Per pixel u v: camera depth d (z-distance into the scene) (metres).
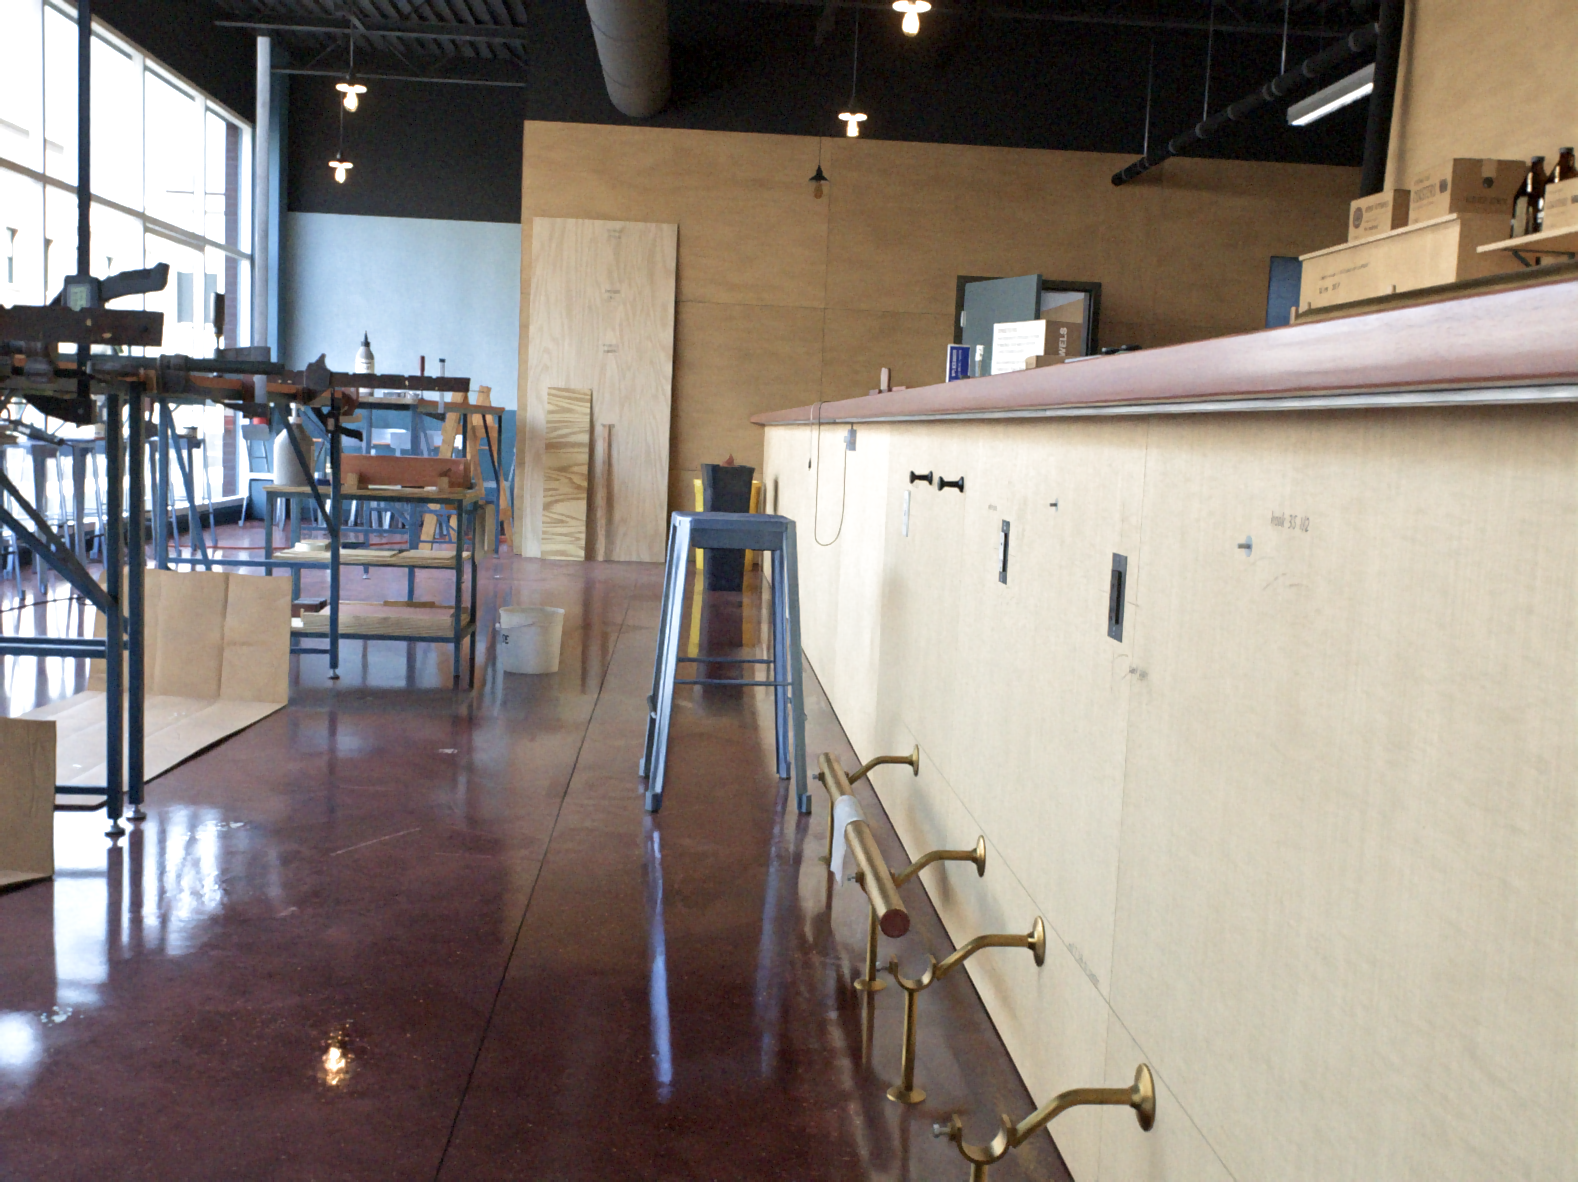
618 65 9.619
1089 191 11.423
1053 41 11.299
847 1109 2.307
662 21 8.948
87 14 2.989
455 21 12.771
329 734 4.814
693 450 11.443
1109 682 2.024
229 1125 2.169
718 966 2.895
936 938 3.112
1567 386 0.859
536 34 11.074
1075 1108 2.114
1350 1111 1.267
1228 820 1.571
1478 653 1.091
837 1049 2.530
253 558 10.297
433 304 14.196
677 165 11.224
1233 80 11.407
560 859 3.555
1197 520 1.700
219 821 3.752
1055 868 2.273
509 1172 2.069
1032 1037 2.377
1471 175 5.336
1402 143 6.360
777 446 9.758
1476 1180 1.067
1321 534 1.367
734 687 6.015
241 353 4.228
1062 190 11.410
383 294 14.159
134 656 3.701
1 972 2.707
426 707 5.327
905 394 3.243
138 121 10.963
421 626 5.970
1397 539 1.221
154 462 9.801
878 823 4.011
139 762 3.728
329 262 14.101
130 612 3.690
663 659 4.040
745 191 11.273
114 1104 2.218
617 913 3.182
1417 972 1.162
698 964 2.901
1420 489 1.186
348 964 2.821
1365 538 1.279
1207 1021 1.610
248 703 5.231
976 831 2.877
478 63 14.000
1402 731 1.201
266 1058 2.398
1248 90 11.421
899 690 3.952
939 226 11.383
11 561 8.477
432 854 3.550
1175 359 1.442
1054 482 2.368
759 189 11.277
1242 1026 1.512
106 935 2.918
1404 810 1.193
